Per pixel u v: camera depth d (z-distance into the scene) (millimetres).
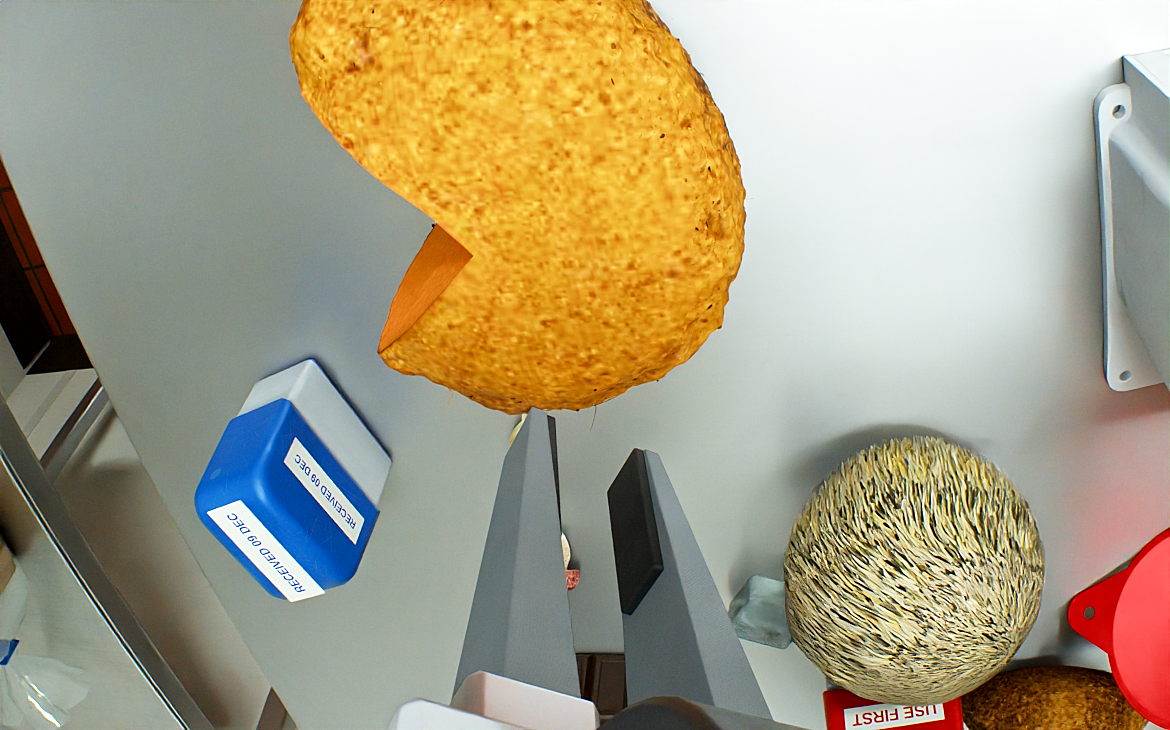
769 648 476
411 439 417
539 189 252
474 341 282
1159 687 395
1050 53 286
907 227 332
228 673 929
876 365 368
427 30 233
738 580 448
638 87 244
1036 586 326
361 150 248
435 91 237
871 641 327
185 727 682
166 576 1061
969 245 333
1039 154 308
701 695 125
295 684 545
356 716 557
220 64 322
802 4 290
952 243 333
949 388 371
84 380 1462
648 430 400
